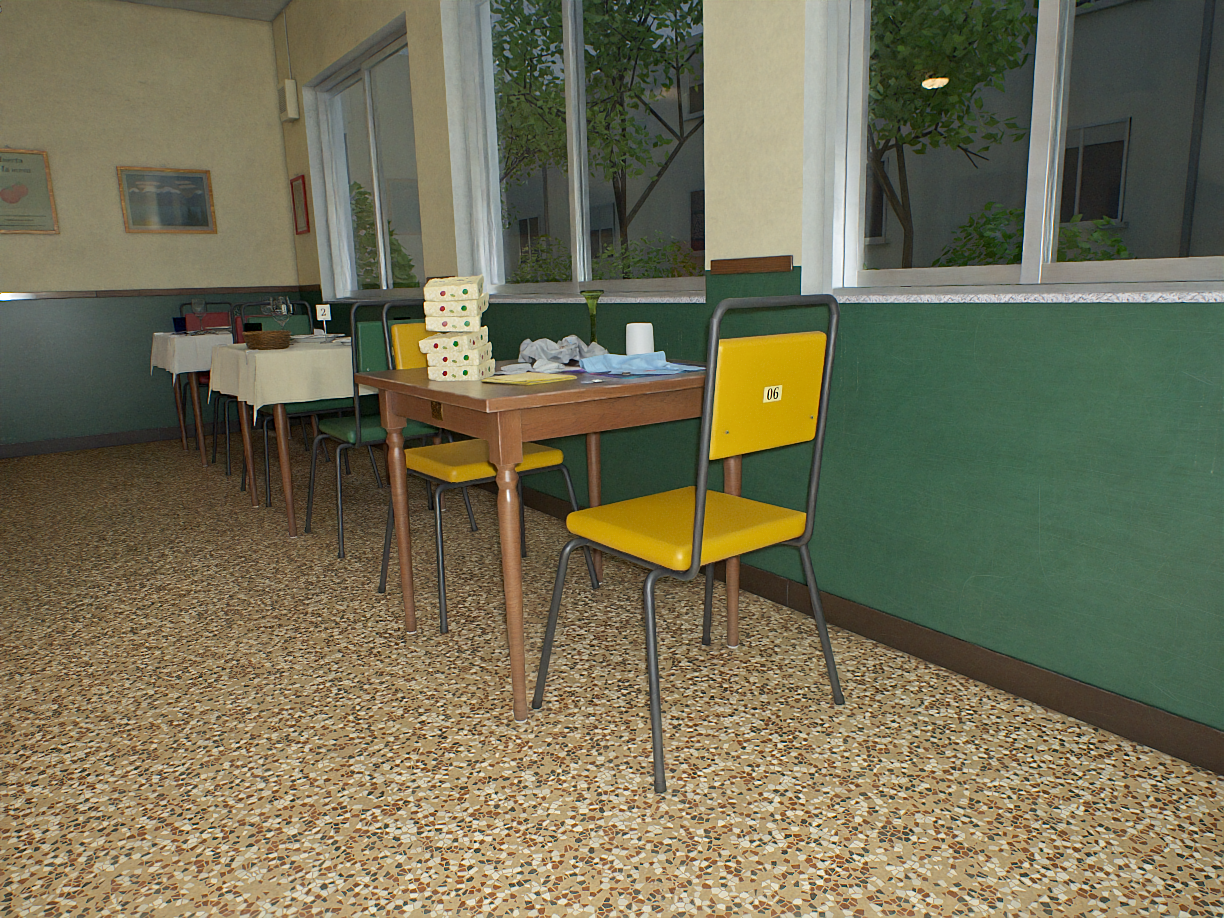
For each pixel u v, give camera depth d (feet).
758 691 6.748
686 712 6.453
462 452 8.773
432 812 5.314
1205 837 4.859
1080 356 5.809
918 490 7.028
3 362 17.676
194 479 15.269
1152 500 5.564
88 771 5.897
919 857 4.766
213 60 19.013
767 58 7.690
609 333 10.324
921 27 25.489
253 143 19.727
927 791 5.372
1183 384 5.320
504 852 4.916
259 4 18.342
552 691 6.854
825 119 7.602
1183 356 5.298
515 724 6.353
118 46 17.979
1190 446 5.337
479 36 12.836
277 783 5.681
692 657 7.396
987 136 26.677
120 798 5.565
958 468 6.696
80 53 17.627
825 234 7.788
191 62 18.778
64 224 17.912
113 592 9.494
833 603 7.942
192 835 5.159
